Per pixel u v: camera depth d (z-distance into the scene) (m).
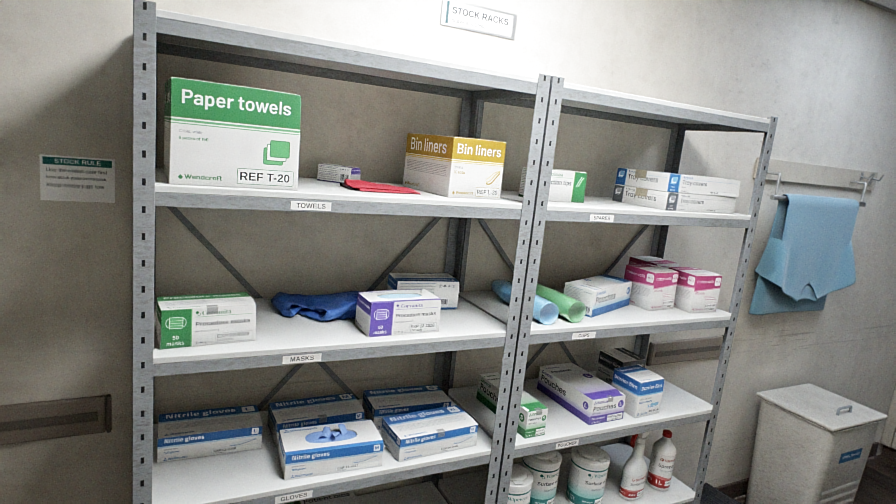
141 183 1.021
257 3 1.406
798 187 2.551
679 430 2.527
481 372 1.959
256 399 1.616
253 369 1.594
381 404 1.589
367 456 1.380
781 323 2.712
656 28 1.993
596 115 1.928
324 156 1.560
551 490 1.820
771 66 2.303
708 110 1.635
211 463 1.341
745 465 2.826
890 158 2.842
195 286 1.478
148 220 1.039
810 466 2.431
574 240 2.025
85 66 1.275
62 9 1.235
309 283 1.615
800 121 2.460
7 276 1.291
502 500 1.584
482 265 1.869
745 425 2.753
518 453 1.578
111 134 1.324
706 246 2.352
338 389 1.726
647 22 1.969
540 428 1.628
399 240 1.715
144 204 1.030
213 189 1.080
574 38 1.847
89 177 1.321
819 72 2.449
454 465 1.484
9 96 1.225
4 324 1.307
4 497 1.380
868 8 2.511
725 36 2.152
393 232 1.700
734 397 2.664
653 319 1.737
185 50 1.339
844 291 2.906
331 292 1.651
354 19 1.520
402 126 1.644
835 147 2.614
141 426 1.108
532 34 1.774
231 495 1.233
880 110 2.716
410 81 1.605
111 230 1.365
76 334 1.377
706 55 2.128
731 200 1.812
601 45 1.902
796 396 2.637
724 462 2.738
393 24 1.570
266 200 1.129
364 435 1.413
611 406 1.758
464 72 1.265
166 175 1.155
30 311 1.325
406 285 1.554
